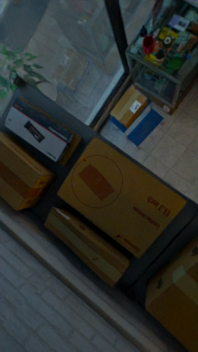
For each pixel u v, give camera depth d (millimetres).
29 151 937
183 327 646
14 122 877
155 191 730
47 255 738
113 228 785
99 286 808
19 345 452
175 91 1722
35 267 686
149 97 2307
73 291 694
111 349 590
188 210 784
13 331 469
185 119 2426
